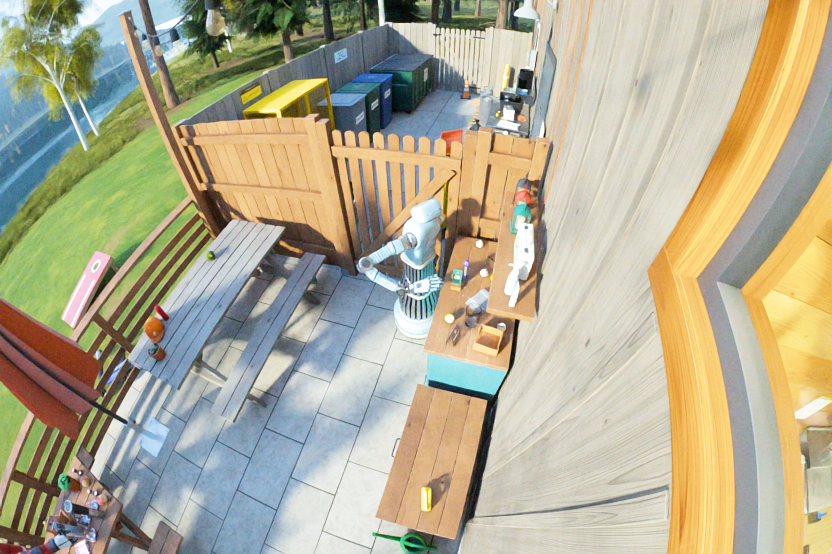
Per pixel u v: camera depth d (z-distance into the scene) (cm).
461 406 218.7
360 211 291.2
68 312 321.6
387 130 601.5
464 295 228.3
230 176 297.9
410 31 648.0
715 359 32.3
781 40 14.1
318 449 247.1
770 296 61.3
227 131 253.0
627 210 67.2
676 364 37.8
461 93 750.7
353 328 321.0
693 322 36.1
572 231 120.6
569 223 127.5
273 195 298.5
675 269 42.8
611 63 82.1
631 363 54.4
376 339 312.9
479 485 199.2
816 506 98.1
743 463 22.0
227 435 250.0
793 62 13.7
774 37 15.1
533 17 222.0
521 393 150.8
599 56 97.0
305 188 286.5
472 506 198.9
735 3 20.5
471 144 208.1
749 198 28.3
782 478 17.8
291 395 276.6
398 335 315.5
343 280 359.9
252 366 246.6
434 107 681.3
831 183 19.1
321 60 461.1
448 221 272.4
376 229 303.6
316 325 323.4
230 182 304.8
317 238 337.5
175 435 244.9
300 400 273.9
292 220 326.0
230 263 277.0
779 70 16.3
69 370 143.5
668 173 49.2
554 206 166.9
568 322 101.9
